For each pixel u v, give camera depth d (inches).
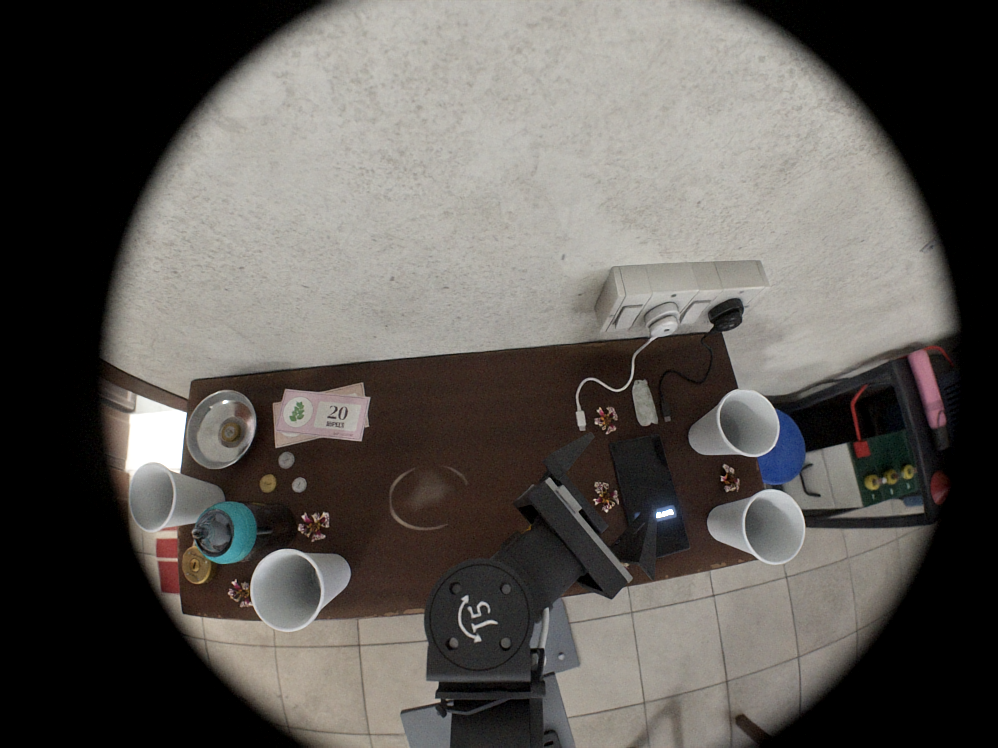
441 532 18.61
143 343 15.48
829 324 24.32
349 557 17.93
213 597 16.67
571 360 21.96
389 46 6.57
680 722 42.50
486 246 13.10
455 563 18.18
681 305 16.13
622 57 7.35
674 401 21.51
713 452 18.91
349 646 43.64
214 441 18.96
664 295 15.10
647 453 20.09
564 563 10.84
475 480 19.51
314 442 19.62
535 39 6.85
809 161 10.43
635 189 11.28
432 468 19.58
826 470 41.67
